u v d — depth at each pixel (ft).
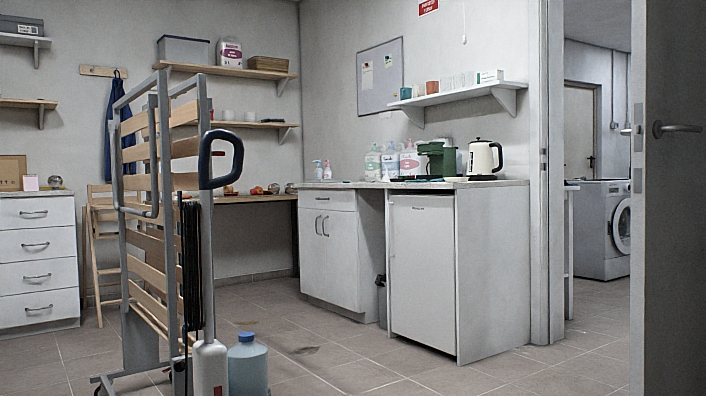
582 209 14.095
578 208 14.193
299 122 15.560
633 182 4.397
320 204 11.295
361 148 13.069
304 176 15.647
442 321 8.264
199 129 5.141
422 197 8.512
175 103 13.406
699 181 4.979
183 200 11.595
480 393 7.004
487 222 8.273
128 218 12.116
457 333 7.996
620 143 23.073
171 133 13.370
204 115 5.128
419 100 10.090
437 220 8.242
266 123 14.074
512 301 8.705
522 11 8.859
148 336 7.375
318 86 14.686
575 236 14.311
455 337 8.068
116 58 12.554
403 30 11.484
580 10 16.854
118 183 6.993
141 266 6.330
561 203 9.060
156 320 6.291
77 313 10.530
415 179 9.919
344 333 9.823
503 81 8.450
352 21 13.116
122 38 12.619
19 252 9.918
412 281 8.835
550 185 8.765
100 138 12.401
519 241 8.768
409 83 11.406
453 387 7.223
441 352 8.647
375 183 9.420
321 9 14.339
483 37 9.600
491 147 8.961
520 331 8.857
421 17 10.975
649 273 4.403
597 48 21.745
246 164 14.605
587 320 10.274
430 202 8.357
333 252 10.942
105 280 12.558
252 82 14.637
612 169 22.740
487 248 8.292
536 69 8.638
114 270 10.958
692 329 4.981
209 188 4.076
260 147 14.840
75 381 7.784
